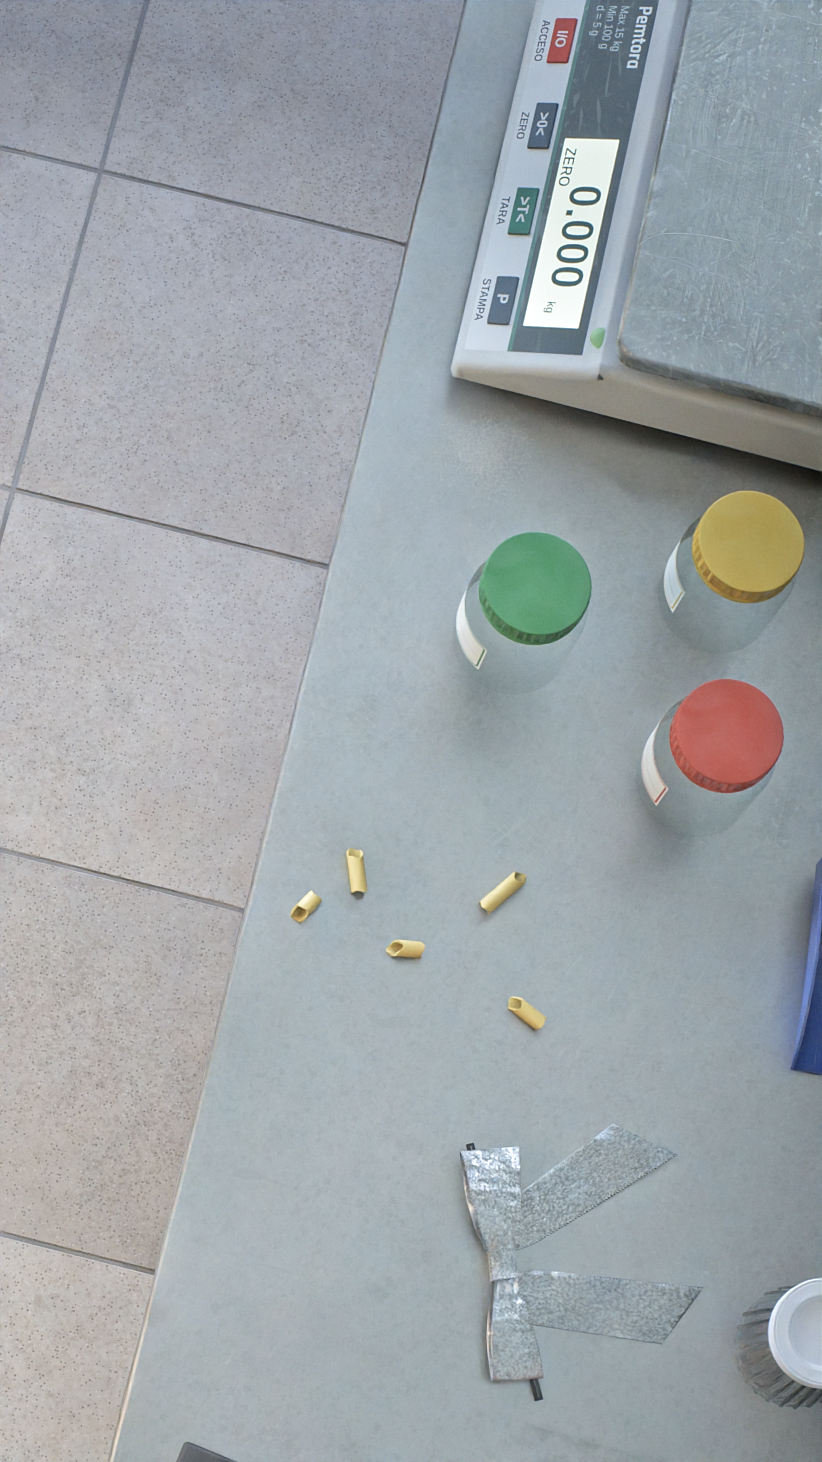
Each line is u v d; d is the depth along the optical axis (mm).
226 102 3100
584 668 2047
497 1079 1994
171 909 2941
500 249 2064
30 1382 2856
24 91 3101
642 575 2059
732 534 1953
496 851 2022
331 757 2033
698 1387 1958
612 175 2046
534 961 2009
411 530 2064
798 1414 1955
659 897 2018
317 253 3069
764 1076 1996
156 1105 2905
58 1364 2859
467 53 2132
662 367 1978
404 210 3079
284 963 2007
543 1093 1992
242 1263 1970
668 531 2065
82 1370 2858
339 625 2051
